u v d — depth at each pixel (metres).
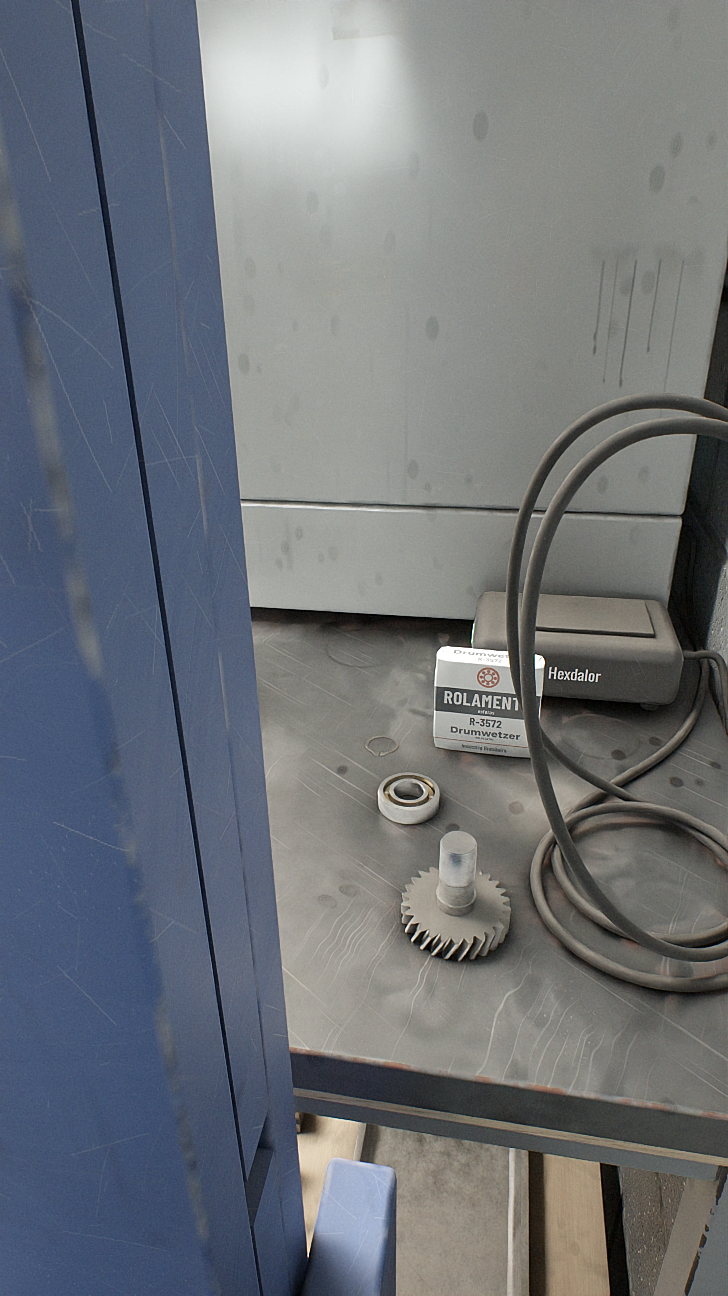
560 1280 0.907
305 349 0.707
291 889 0.503
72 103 0.113
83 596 0.126
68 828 0.148
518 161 0.615
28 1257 0.231
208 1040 0.199
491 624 0.691
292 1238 0.317
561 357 0.672
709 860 0.519
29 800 0.147
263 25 0.604
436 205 0.638
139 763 0.149
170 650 0.160
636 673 0.655
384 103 0.613
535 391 0.688
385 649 0.782
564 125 0.599
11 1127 0.200
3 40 0.097
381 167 0.633
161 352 0.147
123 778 0.143
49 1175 0.207
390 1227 0.348
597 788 0.586
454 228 0.643
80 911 0.158
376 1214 0.348
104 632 0.132
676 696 0.696
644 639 0.661
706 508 0.819
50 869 0.154
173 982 0.173
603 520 0.729
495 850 0.531
